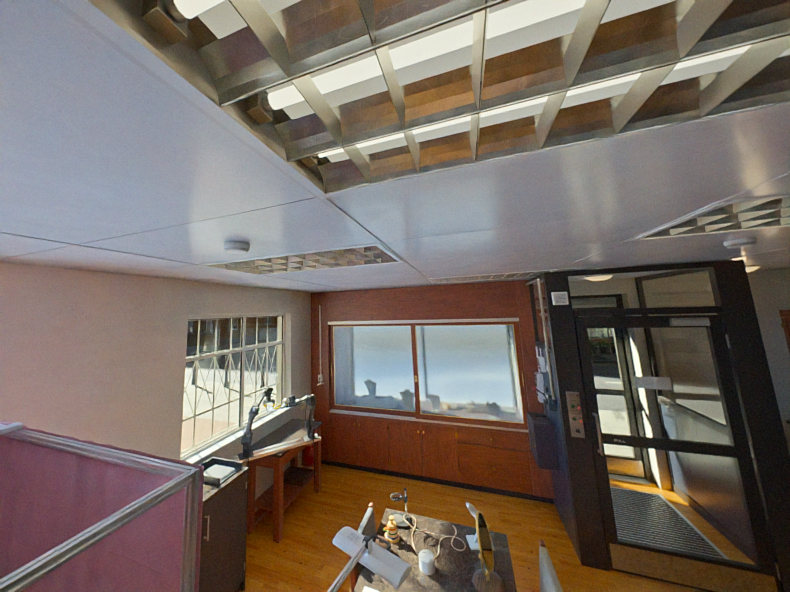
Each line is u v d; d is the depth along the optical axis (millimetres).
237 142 547
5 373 1502
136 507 510
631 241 1549
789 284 3220
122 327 2030
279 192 777
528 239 1407
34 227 988
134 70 382
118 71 383
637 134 549
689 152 632
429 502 3283
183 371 2434
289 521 3056
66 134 503
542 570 1558
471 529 1877
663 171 720
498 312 3564
